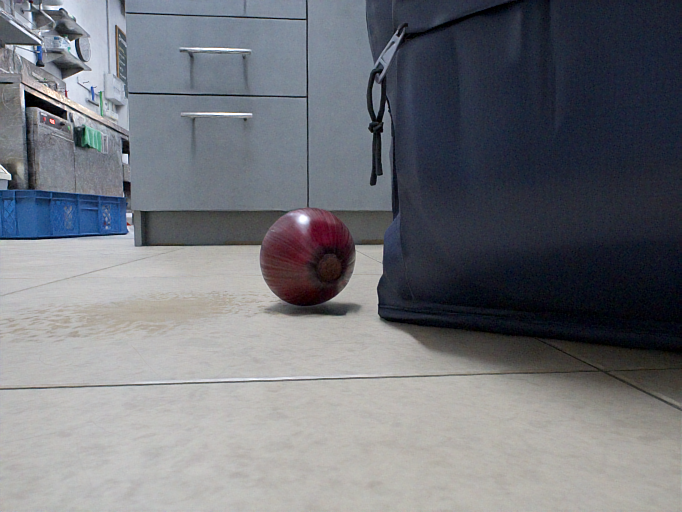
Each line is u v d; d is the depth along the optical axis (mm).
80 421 167
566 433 158
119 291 471
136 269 680
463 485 127
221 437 155
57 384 205
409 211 266
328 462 139
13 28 3327
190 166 1244
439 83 236
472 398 189
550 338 279
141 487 126
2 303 404
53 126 2992
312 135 1267
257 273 629
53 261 814
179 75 1226
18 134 2733
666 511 116
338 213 1342
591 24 189
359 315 352
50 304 399
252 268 694
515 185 213
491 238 235
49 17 3874
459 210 237
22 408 179
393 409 178
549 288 246
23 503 119
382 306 329
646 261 203
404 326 316
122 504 119
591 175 193
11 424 165
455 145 231
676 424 165
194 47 1224
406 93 251
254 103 1248
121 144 4264
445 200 240
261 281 547
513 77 207
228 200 1259
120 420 168
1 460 140
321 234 354
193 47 1186
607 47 186
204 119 1239
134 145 1228
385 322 328
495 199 221
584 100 192
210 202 1255
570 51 194
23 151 2744
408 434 157
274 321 331
